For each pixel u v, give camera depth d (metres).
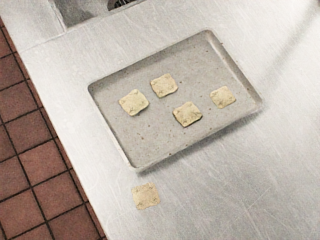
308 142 1.097
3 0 1.247
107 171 1.064
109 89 1.144
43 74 1.160
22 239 1.905
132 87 1.147
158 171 1.065
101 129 1.104
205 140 1.096
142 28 1.217
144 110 1.123
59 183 1.998
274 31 1.217
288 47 1.199
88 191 1.045
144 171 1.065
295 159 1.080
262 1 1.255
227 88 1.142
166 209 1.031
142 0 1.251
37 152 2.052
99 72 1.164
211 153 1.083
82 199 1.974
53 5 1.242
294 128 1.110
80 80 1.155
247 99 1.137
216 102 1.126
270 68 1.174
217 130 1.078
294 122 1.116
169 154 1.053
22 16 1.227
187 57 1.182
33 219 1.937
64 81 1.153
